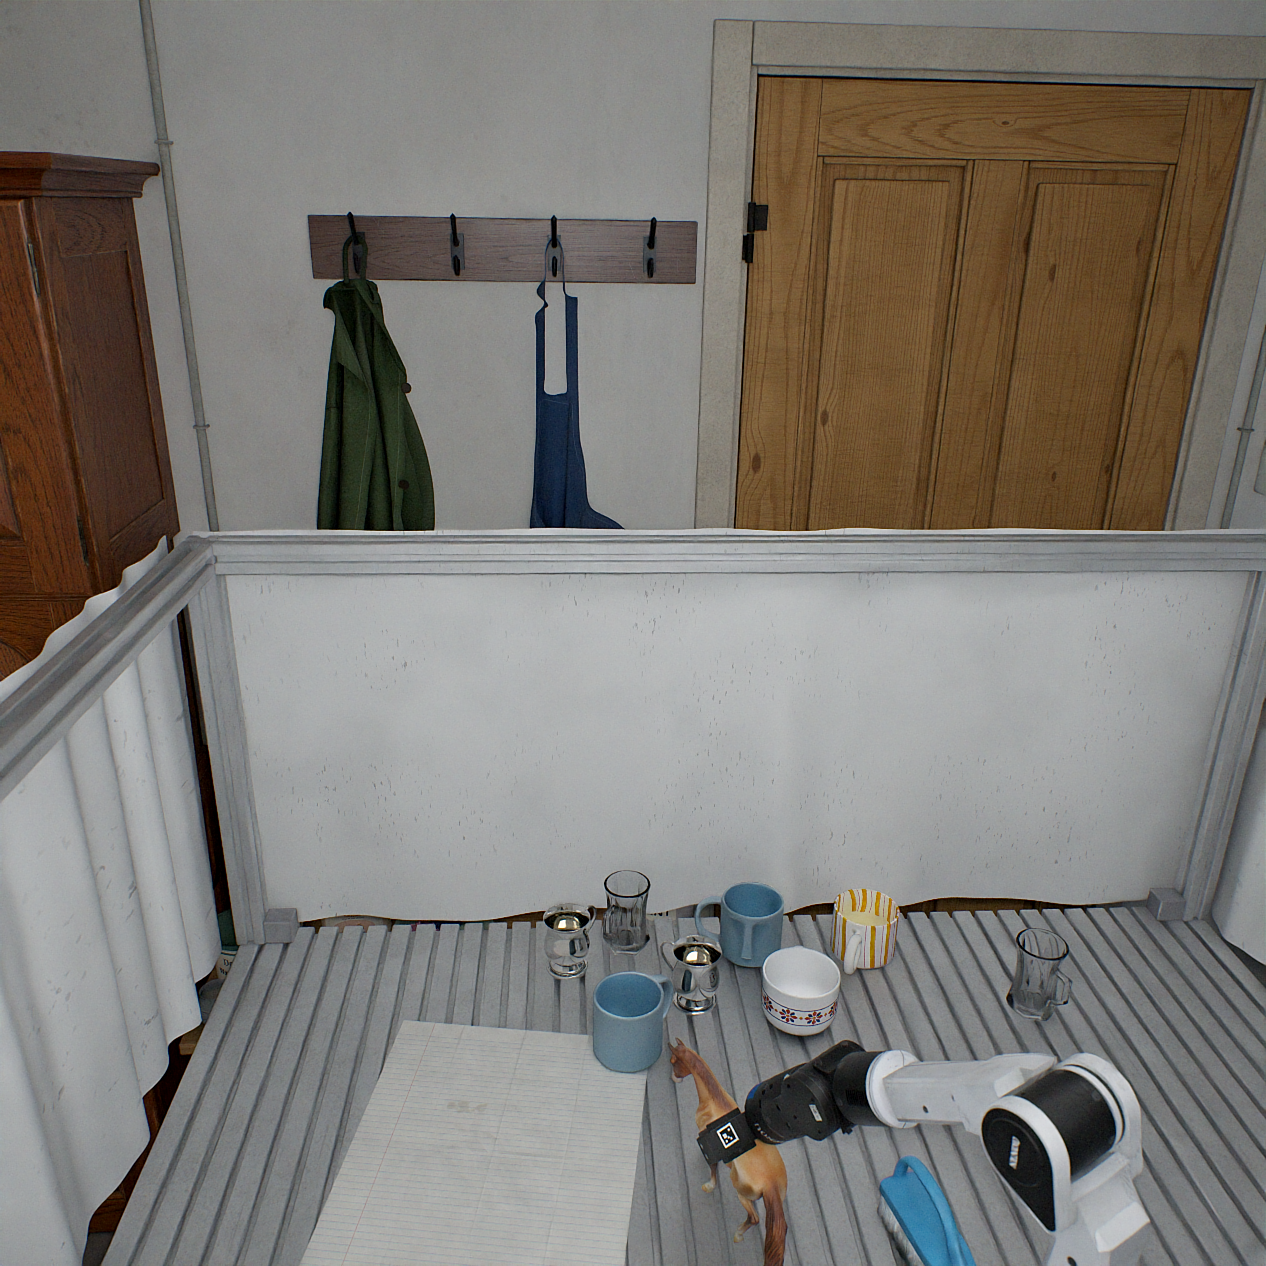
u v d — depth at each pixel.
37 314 1.443
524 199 1.795
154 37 1.661
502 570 1.374
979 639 1.526
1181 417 2.017
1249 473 2.068
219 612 1.371
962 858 1.670
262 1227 1.132
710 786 1.594
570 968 1.504
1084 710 1.564
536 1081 1.326
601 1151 1.230
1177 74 1.783
